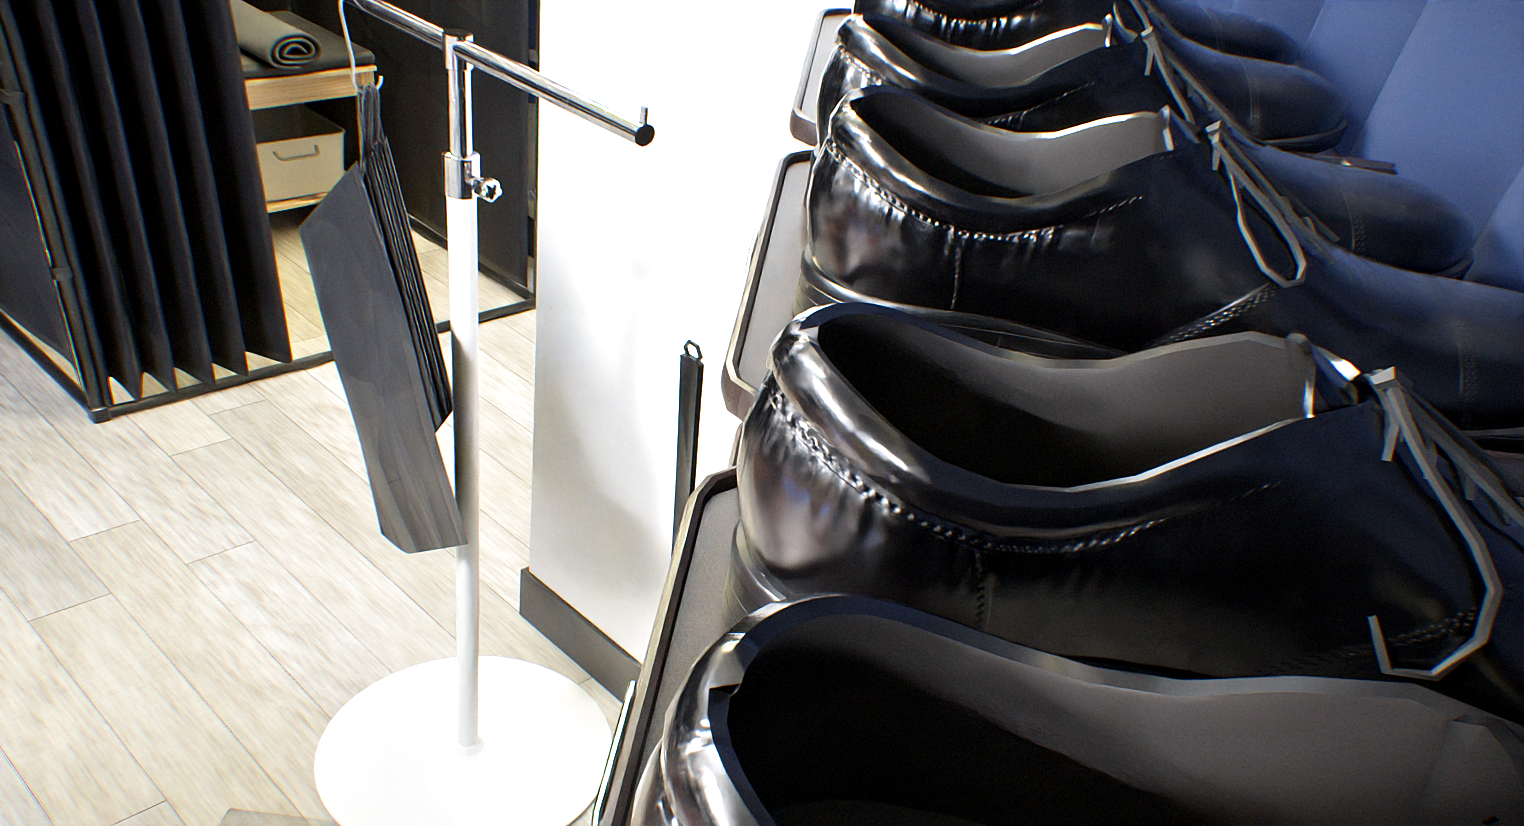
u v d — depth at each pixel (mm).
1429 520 281
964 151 491
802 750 245
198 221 2149
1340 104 717
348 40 1181
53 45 1844
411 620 1866
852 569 286
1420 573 283
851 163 442
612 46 1270
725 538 372
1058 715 232
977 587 284
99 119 1976
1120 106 541
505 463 2231
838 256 459
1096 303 450
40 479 2058
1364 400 285
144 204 2116
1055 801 245
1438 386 439
